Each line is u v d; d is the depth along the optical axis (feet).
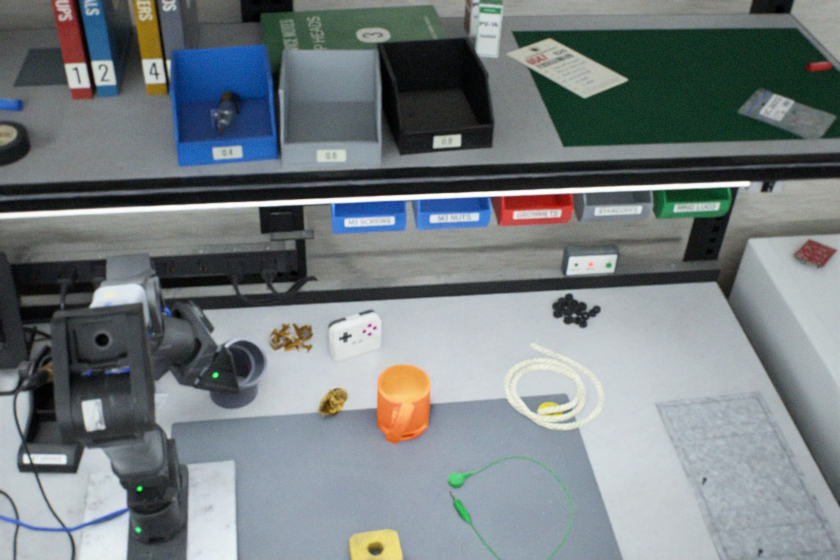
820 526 4.151
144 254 4.004
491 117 3.354
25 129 3.302
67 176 3.193
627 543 4.073
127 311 3.005
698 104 3.730
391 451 4.417
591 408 4.678
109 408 2.902
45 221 5.265
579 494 4.261
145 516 3.772
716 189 4.690
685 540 4.093
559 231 5.775
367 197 3.299
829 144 3.535
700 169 3.395
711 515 4.183
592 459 4.428
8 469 4.255
